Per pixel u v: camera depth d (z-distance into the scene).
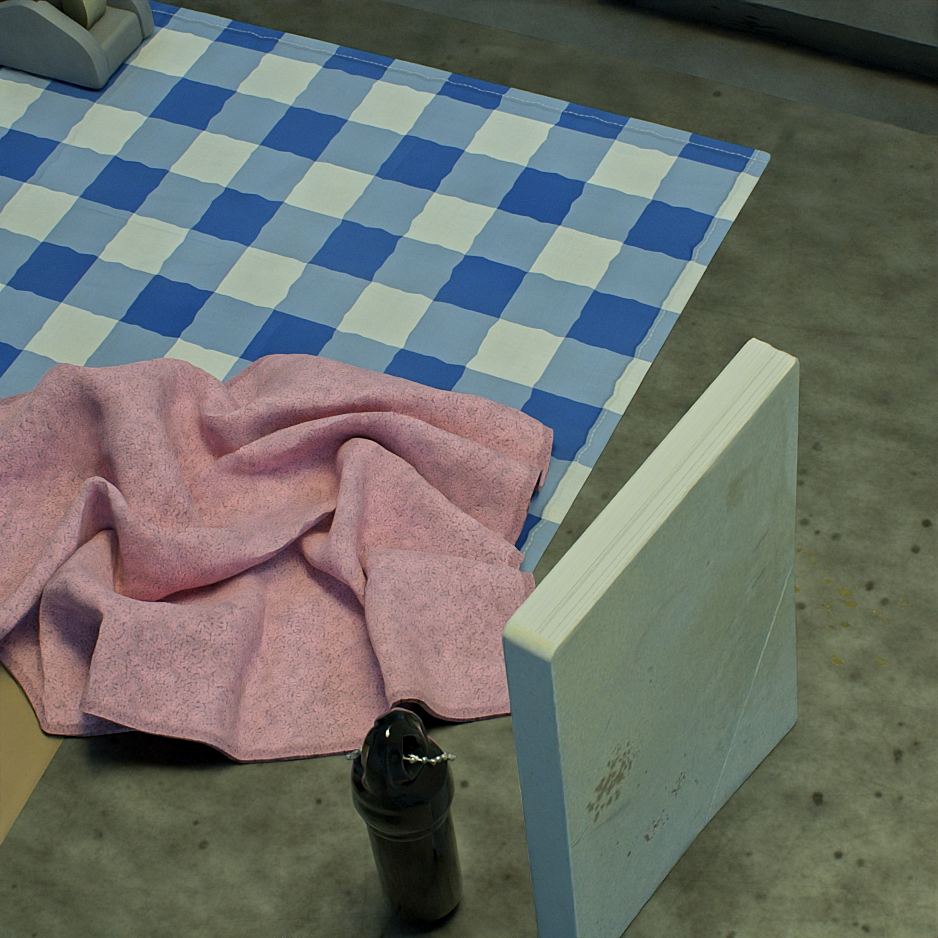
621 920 0.874
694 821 0.898
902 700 0.944
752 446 0.784
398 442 1.027
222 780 0.946
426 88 1.227
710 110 1.199
